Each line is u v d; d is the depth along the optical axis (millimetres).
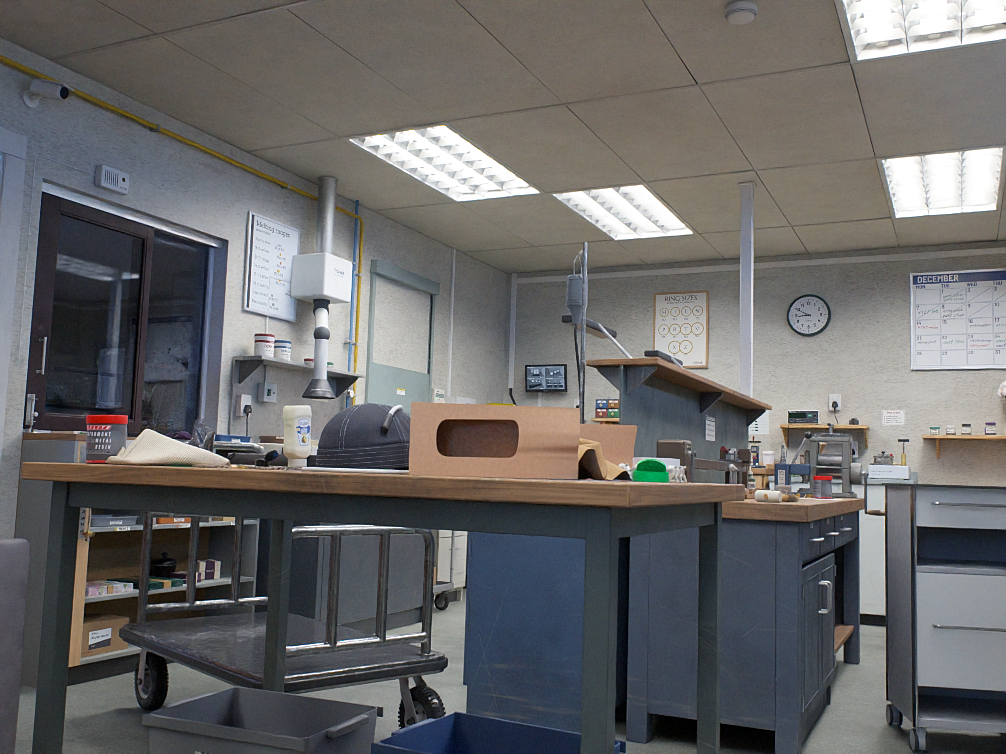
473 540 3456
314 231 5540
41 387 3940
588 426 2076
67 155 4010
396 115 4440
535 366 7584
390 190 5634
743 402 4695
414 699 2946
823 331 6762
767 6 3304
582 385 3380
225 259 4885
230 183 4906
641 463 1734
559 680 3262
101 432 1863
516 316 7813
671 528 1709
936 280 6467
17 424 3782
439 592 6142
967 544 3494
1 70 3738
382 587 2909
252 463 2262
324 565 4609
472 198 5756
